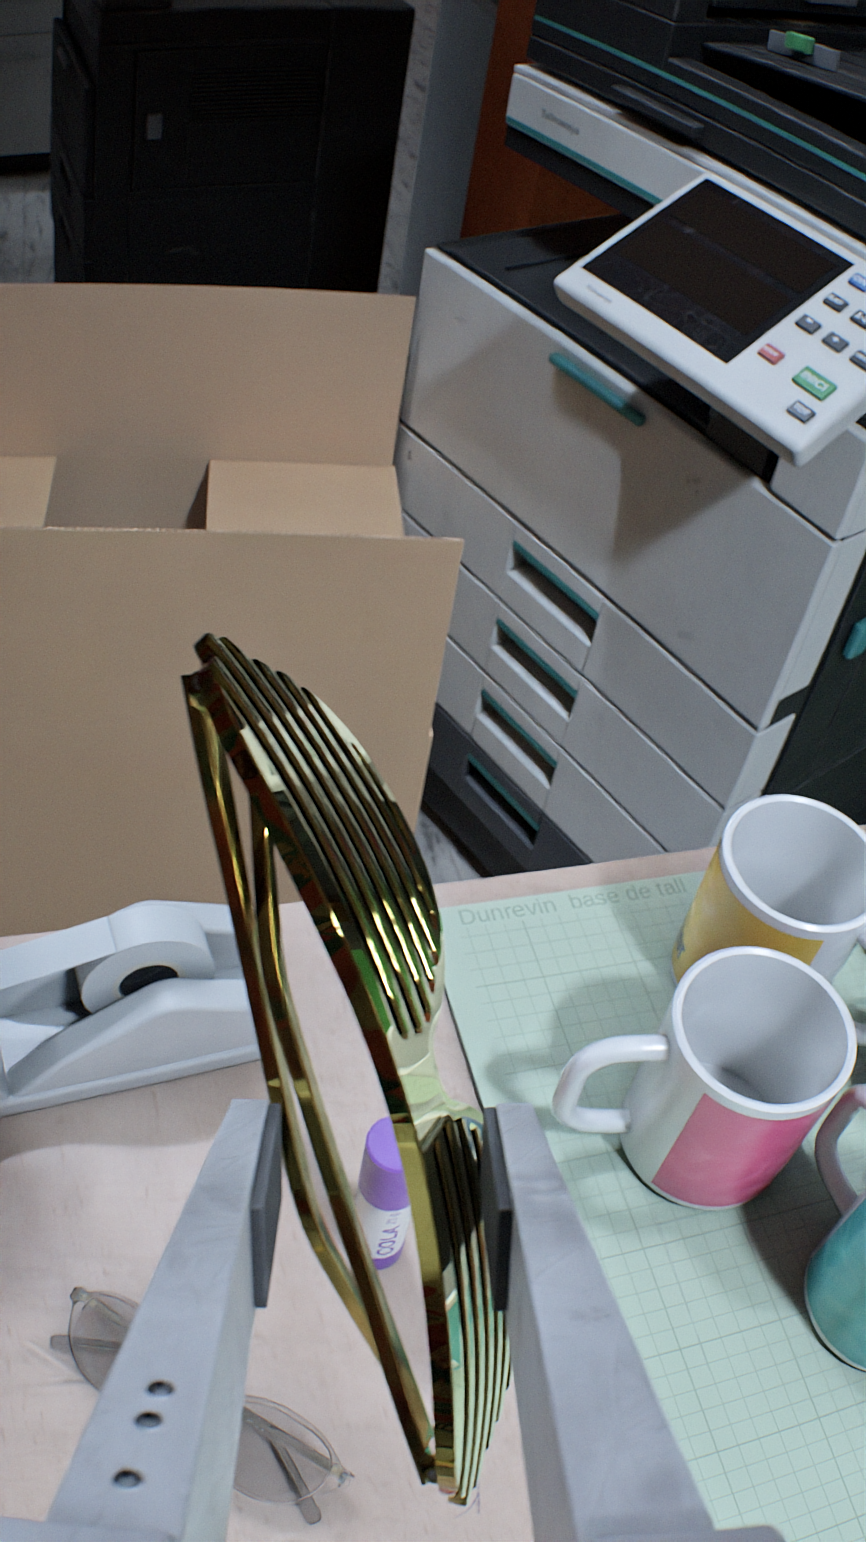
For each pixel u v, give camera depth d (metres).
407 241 2.865
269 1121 0.199
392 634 1.224
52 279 3.019
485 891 0.692
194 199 2.103
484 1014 0.634
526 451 1.441
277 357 1.508
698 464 1.239
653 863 0.722
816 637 1.248
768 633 1.250
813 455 1.018
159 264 2.171
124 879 1.440
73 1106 0.572
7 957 0.533
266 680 0.218
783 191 1.163
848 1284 0.506
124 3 1.792
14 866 1.403
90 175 1.996
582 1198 0.572
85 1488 0.110
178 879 1.449
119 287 1.411
